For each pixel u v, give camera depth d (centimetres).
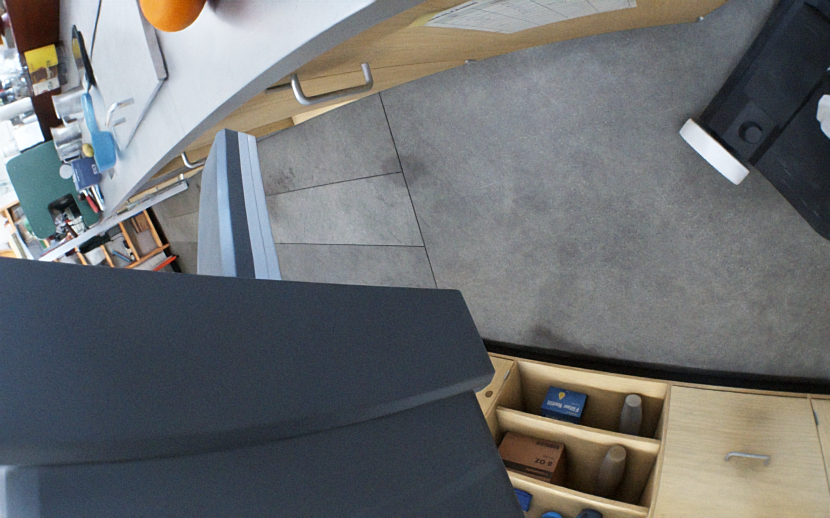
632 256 100.4
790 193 52.4
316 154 159.1
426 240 147.8
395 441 5.2
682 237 87.8
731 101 51.9
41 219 121.5
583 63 81.1
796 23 35.6
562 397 126.4
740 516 53.4
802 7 33.3
